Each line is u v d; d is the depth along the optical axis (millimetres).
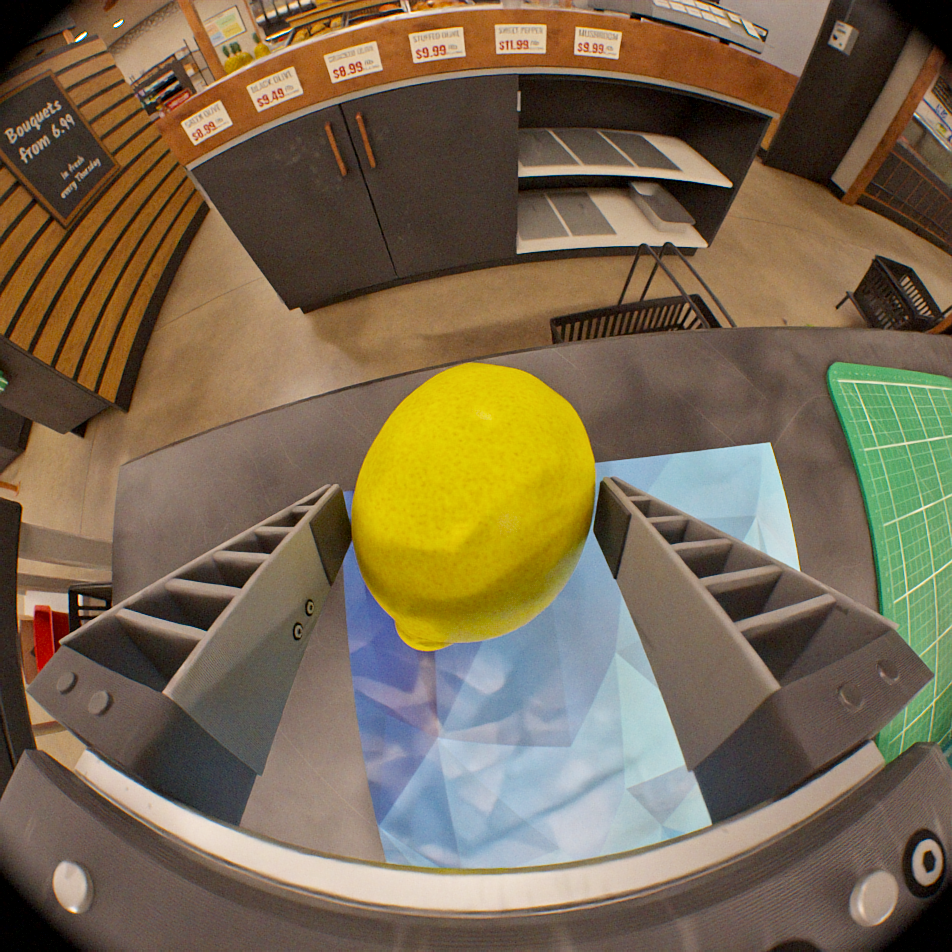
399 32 328
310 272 909
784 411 152
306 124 482
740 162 670
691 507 141
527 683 125
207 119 365
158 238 1203
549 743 117
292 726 123
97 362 918
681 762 107
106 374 975
